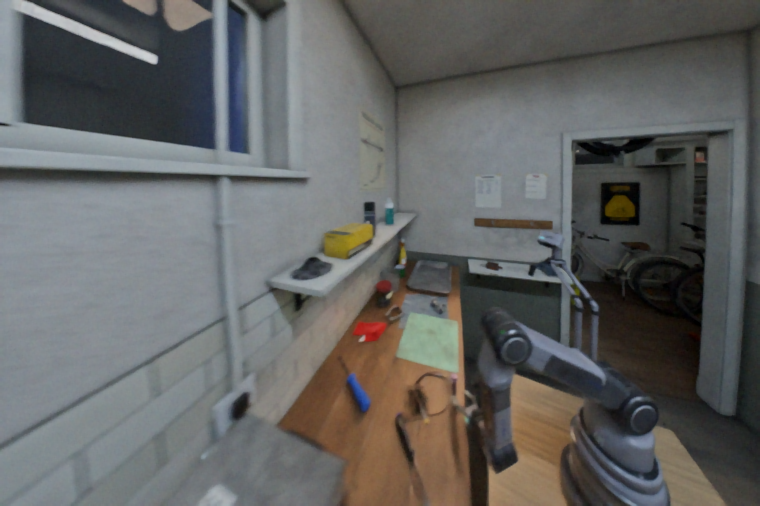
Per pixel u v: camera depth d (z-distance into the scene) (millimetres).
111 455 265
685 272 1588
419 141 1678
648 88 1211
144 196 313
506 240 1488
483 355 393
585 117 1317
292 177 587
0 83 244
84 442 245
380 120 1368
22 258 216
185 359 352
